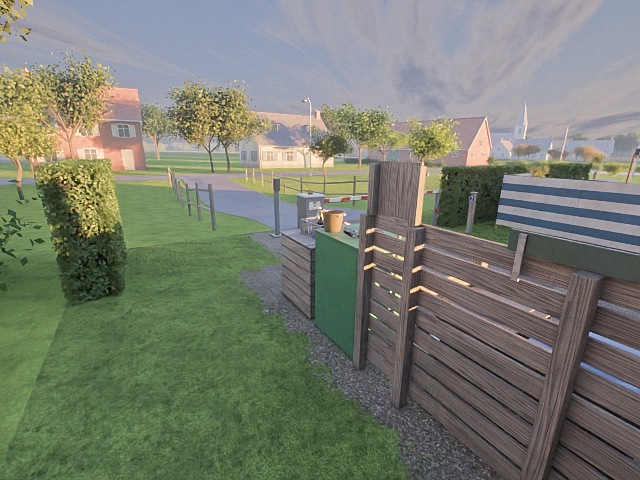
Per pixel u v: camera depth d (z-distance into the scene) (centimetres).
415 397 212.7
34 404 219.2
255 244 594.7
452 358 181.2
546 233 641.0
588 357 123.7
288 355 274.0
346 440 194.3
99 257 366.9
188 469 175.8
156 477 171.4
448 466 179.2
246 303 365.8
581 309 116.7
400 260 207.3
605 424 121.9
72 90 2647.2
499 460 163.9
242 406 219.1
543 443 135.5
